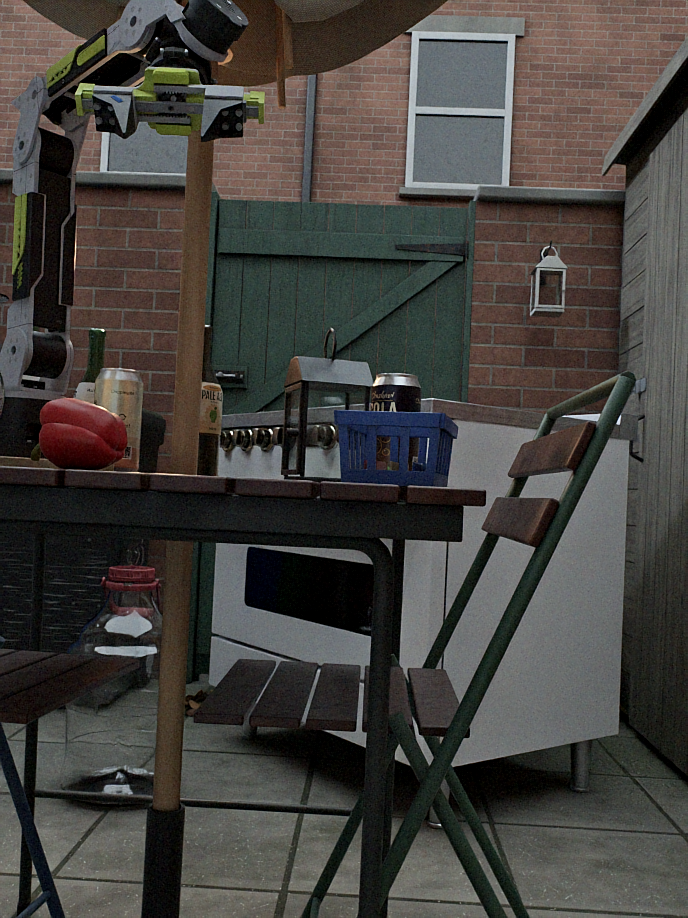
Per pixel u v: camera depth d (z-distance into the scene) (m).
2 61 8.102
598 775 2.384
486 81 7.924
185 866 1.690
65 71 1.080
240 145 8.000
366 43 1.348
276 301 3.318
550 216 3.270
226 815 1.963
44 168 1.152
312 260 3.319
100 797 1.458
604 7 7.932
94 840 1.792
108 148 8.006
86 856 1.714
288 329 3.313
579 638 2.152
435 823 1.945
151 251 3.316
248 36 1.268
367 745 0.855
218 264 3.331
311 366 1.325
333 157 7.968
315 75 7.920
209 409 1.424
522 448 1.334
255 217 3.333
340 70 7.993
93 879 1.620
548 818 2.040
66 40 8.089
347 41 1.333
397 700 1.097
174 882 1.136
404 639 1.916
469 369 3.261
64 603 2.769
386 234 3.293
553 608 2.094
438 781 0.939
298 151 7.980
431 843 1.859
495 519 1.257
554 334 3.255
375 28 1.354
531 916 1.553
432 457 0.851
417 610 1.889
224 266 3.330
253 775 2.245
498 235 3.274
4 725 2.592
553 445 1.082
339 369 1.338
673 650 2.455
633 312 3.063
